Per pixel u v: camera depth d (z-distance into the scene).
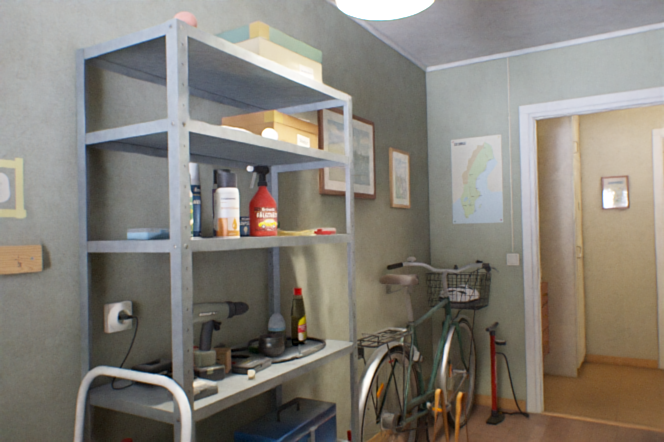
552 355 4.487
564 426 3.323
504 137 3.680
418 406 2.700
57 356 1.422
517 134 3.635
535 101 3.575
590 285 4.880
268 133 1.678
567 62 3.471
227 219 1.487
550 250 4.494
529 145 3.594
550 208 4.494
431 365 3.915
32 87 1.382
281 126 1.775
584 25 3.204
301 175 2.473
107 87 1.578
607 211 4.807
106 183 1.566
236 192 1.507
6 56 1.327
